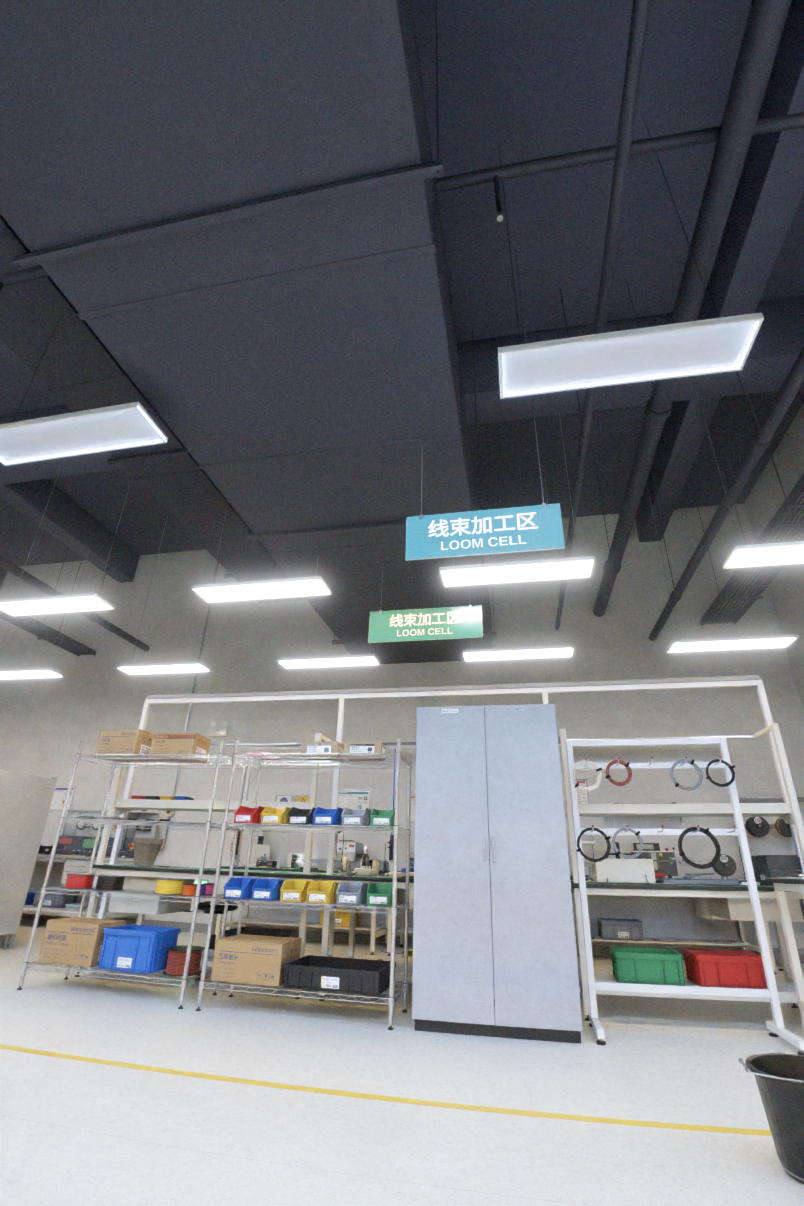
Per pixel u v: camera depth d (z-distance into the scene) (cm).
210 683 785.1
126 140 204.0
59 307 384.5
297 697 471.9
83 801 745.8
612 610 713.2
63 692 829.1
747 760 607.4
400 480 388.0
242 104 193.4
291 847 665.9
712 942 519.4
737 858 569.9
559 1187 149.0
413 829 647.2
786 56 307.2
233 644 805.2
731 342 258.8
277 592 486.2
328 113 195.5
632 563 735.4
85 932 356.1
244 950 329.0
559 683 432.0
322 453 363.9
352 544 467.8
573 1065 245.7
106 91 190.0
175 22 173.0
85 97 191.5
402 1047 265.8
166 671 702.5
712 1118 192.2
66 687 831.9
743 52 216.3
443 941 306.0
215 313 271.6
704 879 347.5
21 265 245.6
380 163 210.0
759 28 206.8
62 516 754.9
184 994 321.8
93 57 181.2
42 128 200.2
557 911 301.3
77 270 251.8
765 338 455.6
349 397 319.7
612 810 365.5
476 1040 279.6
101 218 230.4
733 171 252.2
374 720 713.7
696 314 322.4
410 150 205.7
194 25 173.7
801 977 295.9
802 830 335.8
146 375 308.0
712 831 327.2
